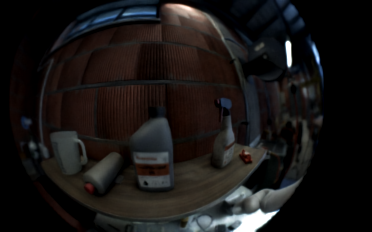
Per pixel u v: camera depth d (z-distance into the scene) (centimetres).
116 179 13.5
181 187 12.9
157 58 34.1
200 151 29.1
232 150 18.4
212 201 6.1
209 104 34.1
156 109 16.8
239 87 41.5
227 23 77.6
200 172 17.9
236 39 63.4
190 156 28.2
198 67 36.9
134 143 14.1
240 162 14.9
